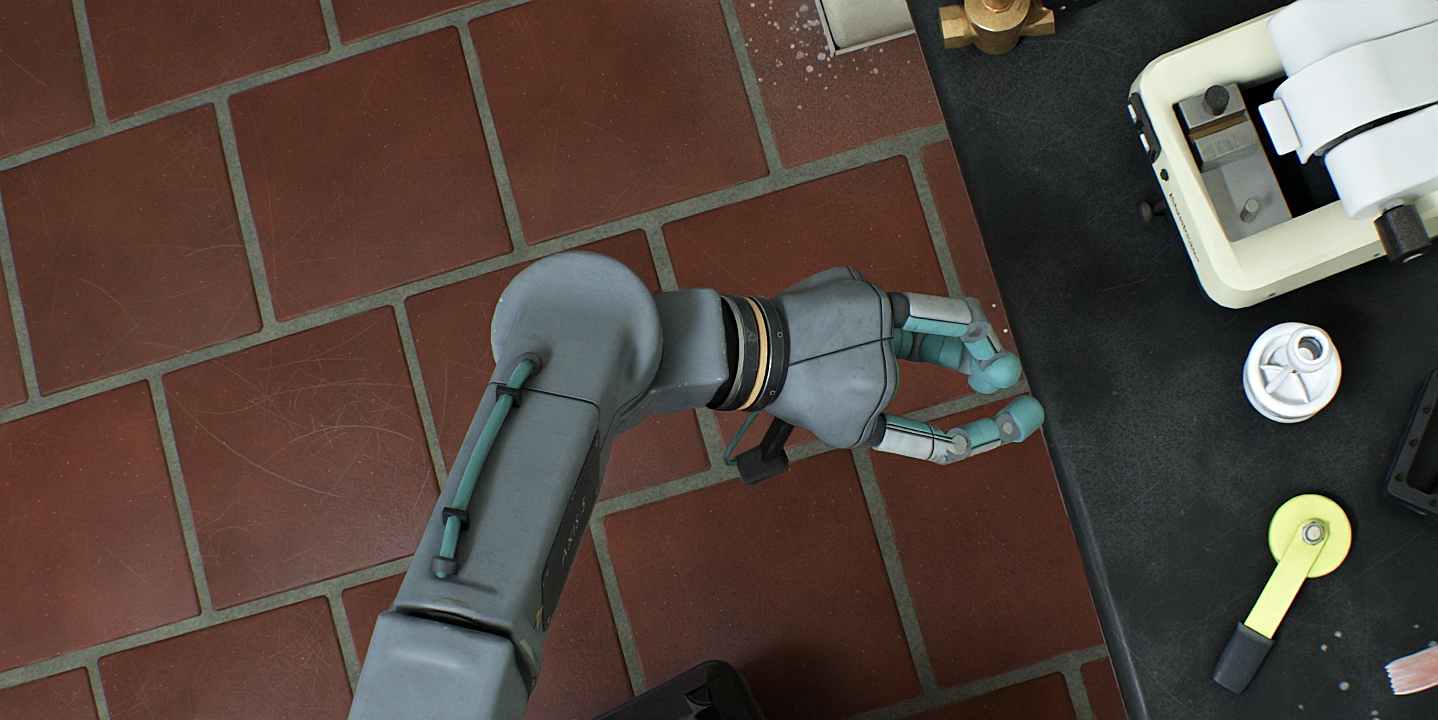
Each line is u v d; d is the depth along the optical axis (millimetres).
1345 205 1318
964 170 1464
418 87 2351
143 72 2381
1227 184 1387
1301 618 1384
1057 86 1462
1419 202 1334
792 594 2219
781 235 2289
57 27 2401
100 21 2398
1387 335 1413
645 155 2316
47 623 2275
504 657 981
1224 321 1424
